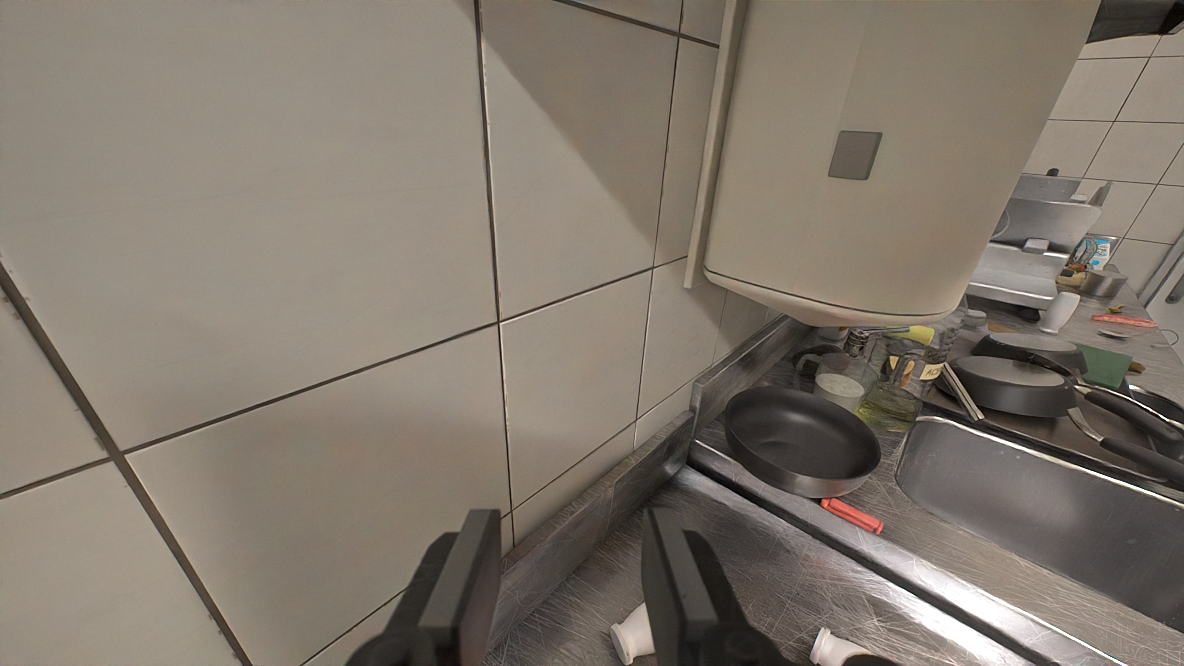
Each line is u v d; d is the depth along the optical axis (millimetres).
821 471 629
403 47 215
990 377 770
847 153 355
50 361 165
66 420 173
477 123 257
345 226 223
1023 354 847
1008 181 355
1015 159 344
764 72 382
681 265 502
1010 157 339
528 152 291
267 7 175
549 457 435
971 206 352
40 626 189
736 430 679
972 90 314
